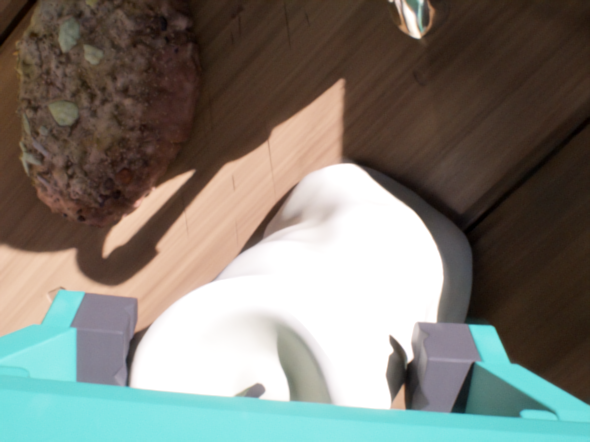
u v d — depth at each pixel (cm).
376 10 25.8
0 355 14.6
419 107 25.9
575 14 24.3
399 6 17.6
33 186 29.7
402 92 26.0
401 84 25.9
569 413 14.5
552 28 24.6
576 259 25.4
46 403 12.1
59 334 15.7
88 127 27.5
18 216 30.1
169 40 26.7
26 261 30.3
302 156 27.1
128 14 26.6
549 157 26.2
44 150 27.8
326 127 26.7
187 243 28.5
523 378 15.6
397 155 26.3
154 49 26.7
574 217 25.2
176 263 28.8
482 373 16.0
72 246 29.7
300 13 26.4
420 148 26.1
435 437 12.2
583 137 24.9
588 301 25.5
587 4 24.2
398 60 25.8
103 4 26.7
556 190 25.2
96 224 28.9
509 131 25.3
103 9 26.7
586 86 24.6
